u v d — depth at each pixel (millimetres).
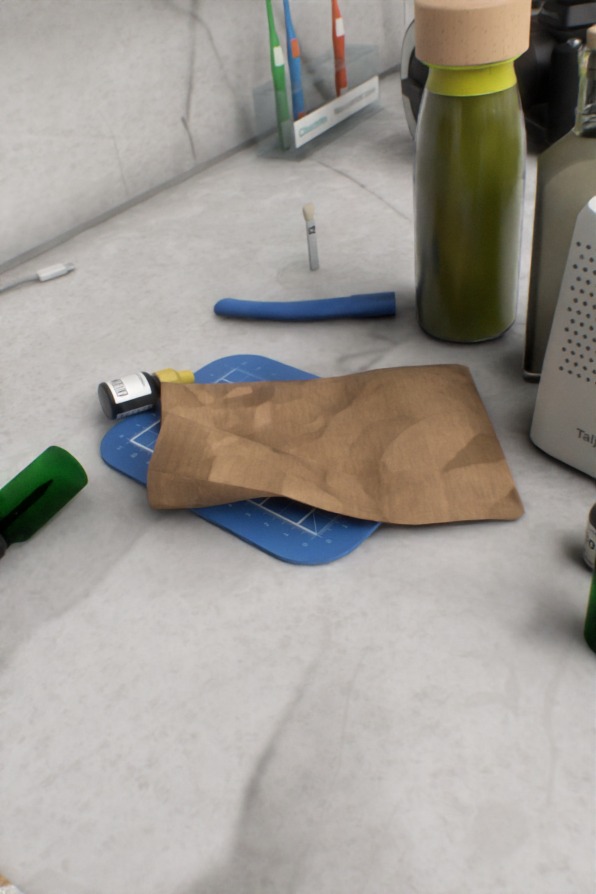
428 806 304
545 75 763
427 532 413
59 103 706
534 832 293
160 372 514
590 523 370
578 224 374
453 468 426
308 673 355
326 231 705
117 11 722
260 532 421
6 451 506
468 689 341
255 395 500
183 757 330
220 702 349
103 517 448
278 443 475
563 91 735
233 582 401
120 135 766
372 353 548
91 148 745
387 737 328
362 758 322
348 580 394
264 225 729
